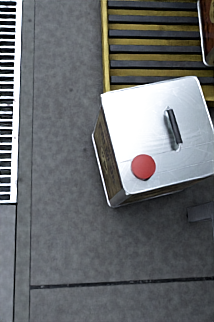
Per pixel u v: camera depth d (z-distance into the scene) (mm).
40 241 1201
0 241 1190
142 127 968
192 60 1405
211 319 1194
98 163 1280
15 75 1334
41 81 1338
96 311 1166
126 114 972
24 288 1162
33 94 1324
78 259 1199
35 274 1175
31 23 1392
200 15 1352
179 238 1248
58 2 1425
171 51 1321
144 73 1372
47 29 1392
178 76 1300
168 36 1335
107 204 1252
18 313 1143
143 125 969
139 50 1309
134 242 1230
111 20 1328
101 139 1116
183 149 964
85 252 1207
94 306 1169
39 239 1203
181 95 1001
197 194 1292
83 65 1370
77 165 1275
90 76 1362
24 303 1151
